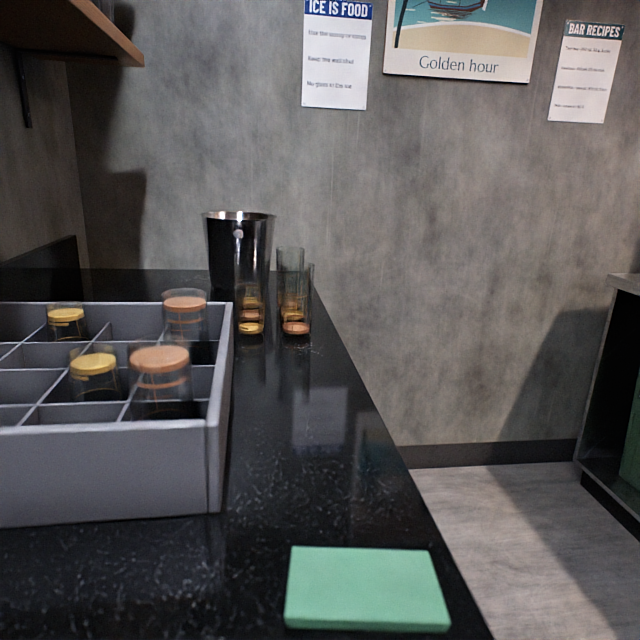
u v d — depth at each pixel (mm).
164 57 1413
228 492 493
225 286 1250
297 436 598
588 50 1573
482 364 1905
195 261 1615
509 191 1692
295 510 471
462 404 1953
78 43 1004
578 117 1638
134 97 1435
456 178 1651
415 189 1643
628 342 1767
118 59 1149
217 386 503
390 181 1622
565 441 2089
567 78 1592
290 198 1593
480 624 363
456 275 1766
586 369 1983
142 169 1501
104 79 1410
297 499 487
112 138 1462
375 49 1486
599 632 1347
